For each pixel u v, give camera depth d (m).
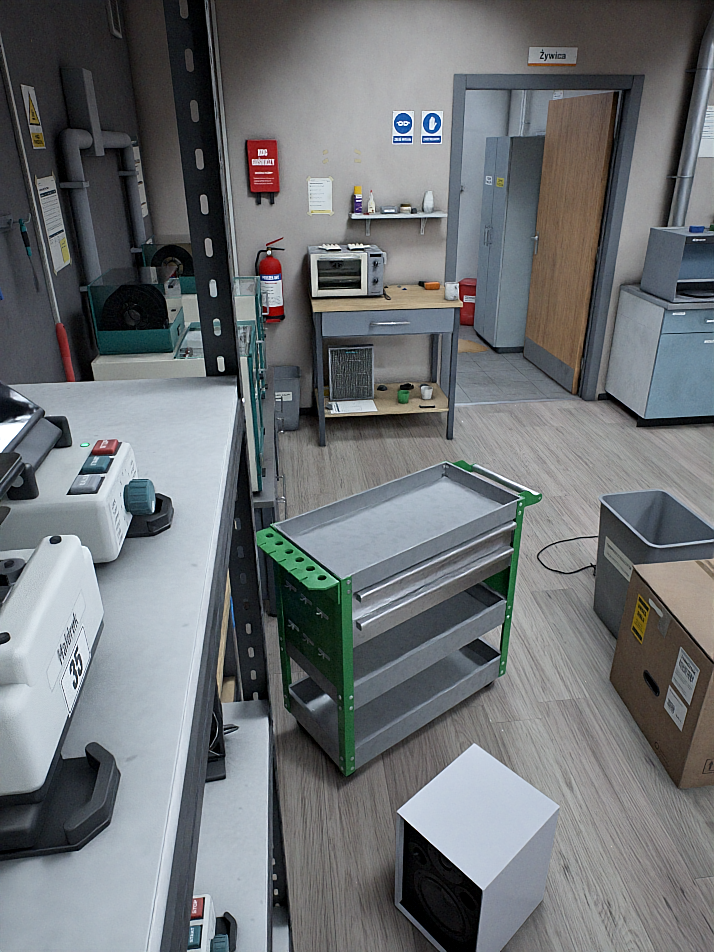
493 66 4.019
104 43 3.227
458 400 5.102
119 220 3.318
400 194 4.272
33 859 0.236
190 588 0.379
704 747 1.964
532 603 2.857
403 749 2.174
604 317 4.795
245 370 2.356
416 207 4.318
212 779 0.814
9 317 1.919
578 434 4.499
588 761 2.128
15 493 0.357
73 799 0.254
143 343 2.366
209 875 0.711
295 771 2.100
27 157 2.133
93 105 2.638
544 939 1.654
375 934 1.667
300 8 3.775
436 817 1.557
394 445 4.352
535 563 3.128
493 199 5.936
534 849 1.554
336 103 4.004
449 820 1.550
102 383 0.705
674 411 4.496
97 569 0.397
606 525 2.591
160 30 3.741
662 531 2.677
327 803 1.998
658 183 4.437
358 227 4.329
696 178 4.453
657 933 1.666
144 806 0.255
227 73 3.869
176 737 0.284
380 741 2.046
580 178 4.799
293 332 4.577
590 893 1.755
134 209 3.451
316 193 4.207
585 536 3.339
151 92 3.865
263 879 0.707
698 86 4.110
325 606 1.798
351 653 1.806
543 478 3.915
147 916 0.219
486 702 2.354
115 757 0.275
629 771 2.094
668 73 4.153
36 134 2.219
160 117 3.925
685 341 4.281
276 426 3.826
